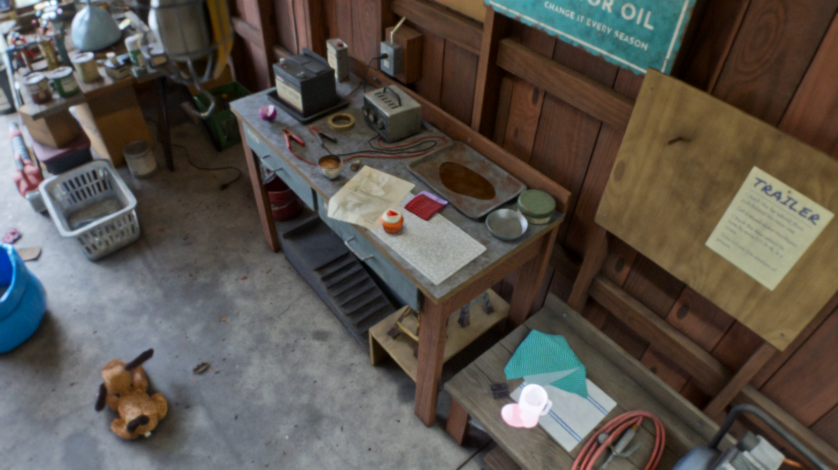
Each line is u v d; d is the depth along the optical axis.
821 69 1.072
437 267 1.587
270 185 3.051
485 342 2.470
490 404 1.789
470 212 1.770
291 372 2.316
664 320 1.794
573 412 1.774
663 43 1.253
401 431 2.139
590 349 1.963
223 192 3.178
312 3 2.537
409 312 2.121
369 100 2.034
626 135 1.452
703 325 1.646
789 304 1.271
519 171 1.857
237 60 3.734
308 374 2.313
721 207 1.315
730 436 1.620
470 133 1.974
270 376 2.296
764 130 1.143
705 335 1.656
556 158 1.840
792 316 1.277
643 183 1.478
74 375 2.239
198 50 0.466
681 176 1.371
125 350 2.350
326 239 2.683
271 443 2.076
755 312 1.362
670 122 1.327
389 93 2.063
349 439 2.105
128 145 3.189
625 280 1.845
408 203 1.782
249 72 3.796
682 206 1.408
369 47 2.440
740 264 1.338
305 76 2.056
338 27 2.572
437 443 2.107
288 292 2.642
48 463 1.945
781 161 1.141
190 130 3.652
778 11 1.089
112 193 3.088
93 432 2.056
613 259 1.839
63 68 2.573
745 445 1.242
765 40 1.141
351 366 2.351
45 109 2.511
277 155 2.053
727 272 1.382
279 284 2.677
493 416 1.757
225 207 3.081
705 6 1.215
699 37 1.263
